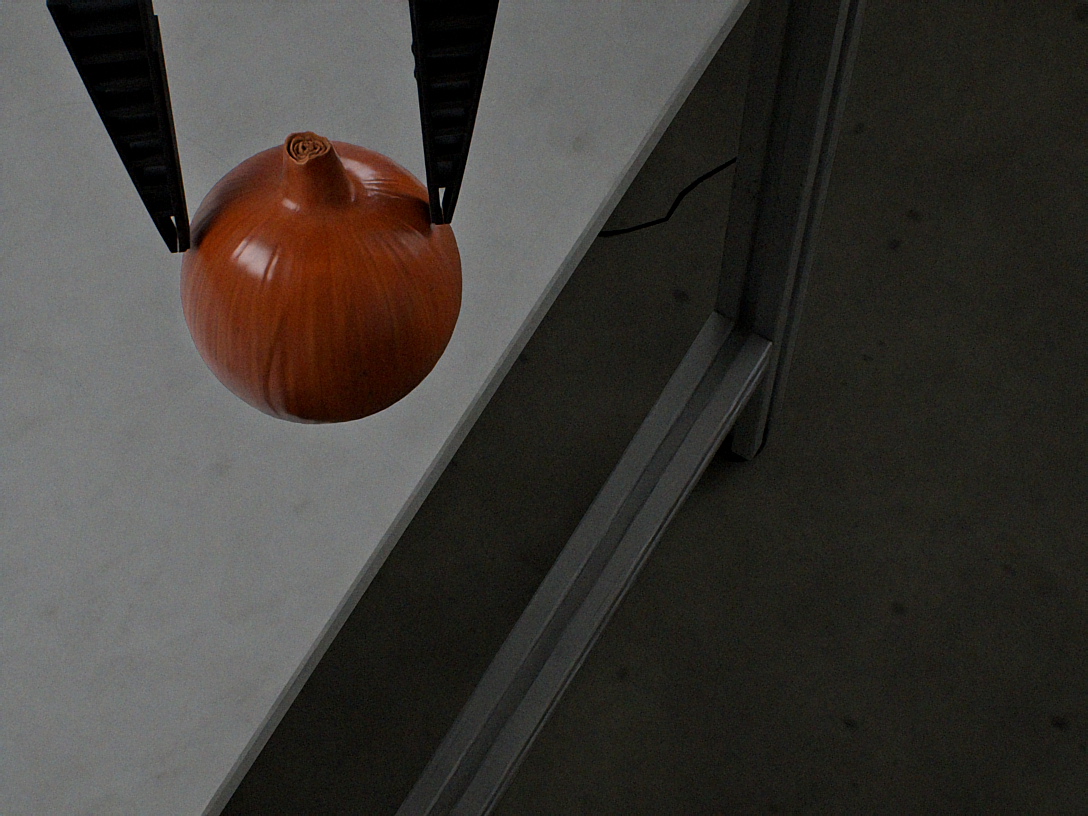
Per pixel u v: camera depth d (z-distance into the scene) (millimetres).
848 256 2086
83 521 1107
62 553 1102
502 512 2019
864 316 2070
